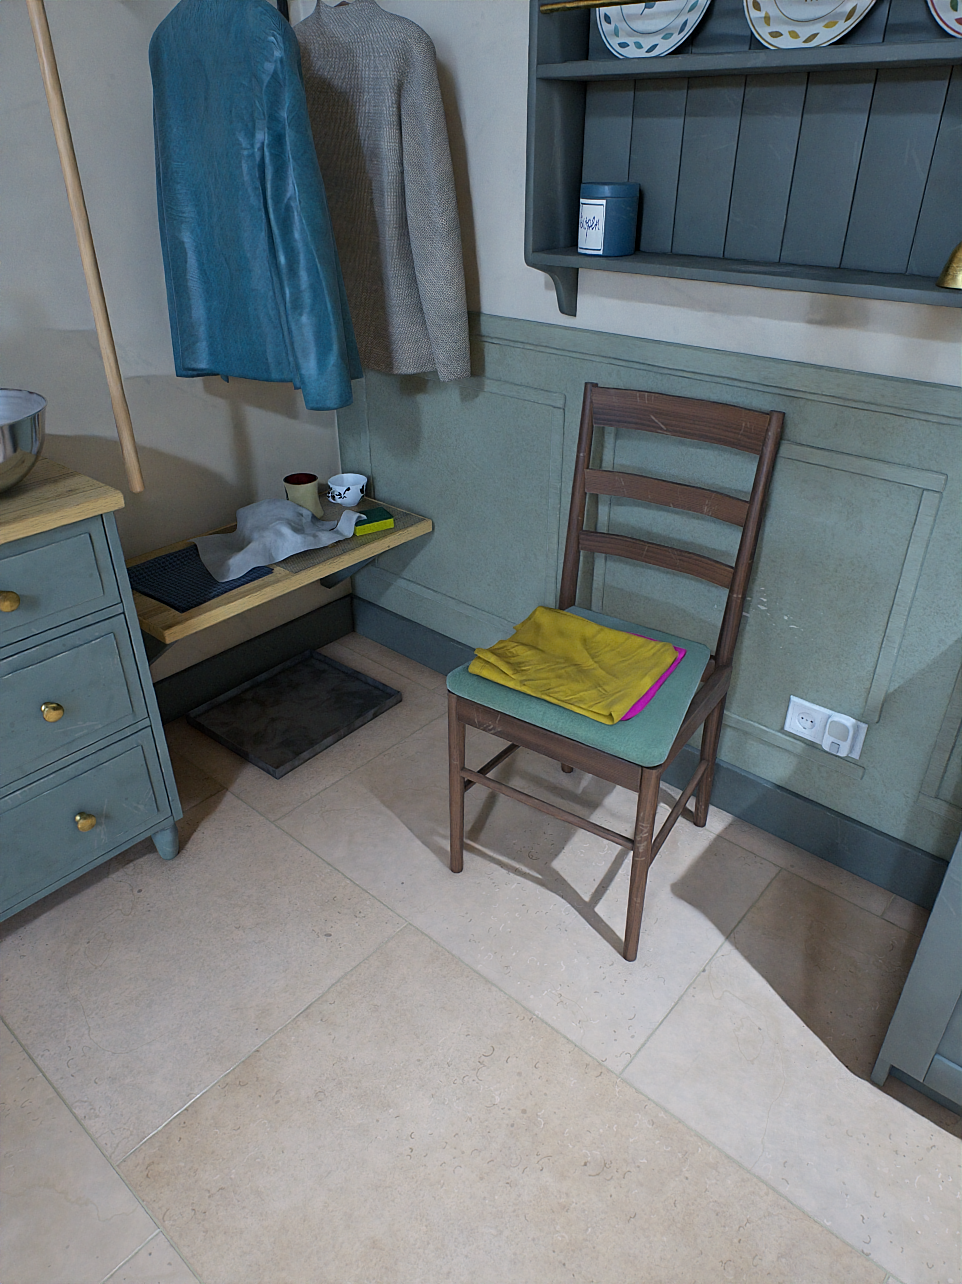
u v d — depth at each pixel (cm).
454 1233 119.2
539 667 152.3
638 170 151.5
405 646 248.7
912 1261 116.1
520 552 206.7
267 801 196.4
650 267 141.7
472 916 167.5
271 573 193.0
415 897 171.6
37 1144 129.8
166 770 169.9
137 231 177.6
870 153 127.5
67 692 147.9
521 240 173.5
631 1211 121.6
